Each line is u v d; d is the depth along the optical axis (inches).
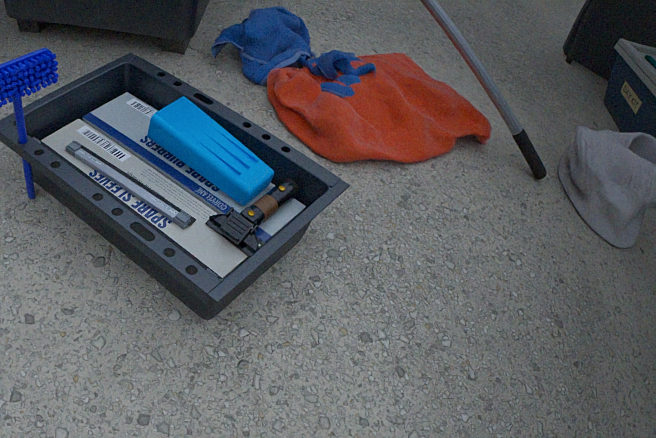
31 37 49.03
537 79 50.42
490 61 50.88
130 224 29.89
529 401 29.40
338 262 34.84
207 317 31.97
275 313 32.77
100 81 37.78
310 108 40.67
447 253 35.42
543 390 29.75
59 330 32.17
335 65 42.05
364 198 37.96
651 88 39.84
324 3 54.37
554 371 30.44
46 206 37.28
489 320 32.52
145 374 30.69
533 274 34.64
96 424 29.16
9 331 32.14
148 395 30.03
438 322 32.44
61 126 37.89
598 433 27.87
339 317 32.62
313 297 33.38
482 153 41.51
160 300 33.25
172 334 32.02
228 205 33.27
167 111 33.67
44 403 29.78
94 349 31.51
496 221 37.25
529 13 63.11
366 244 35.68
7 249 35.33
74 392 30.12
